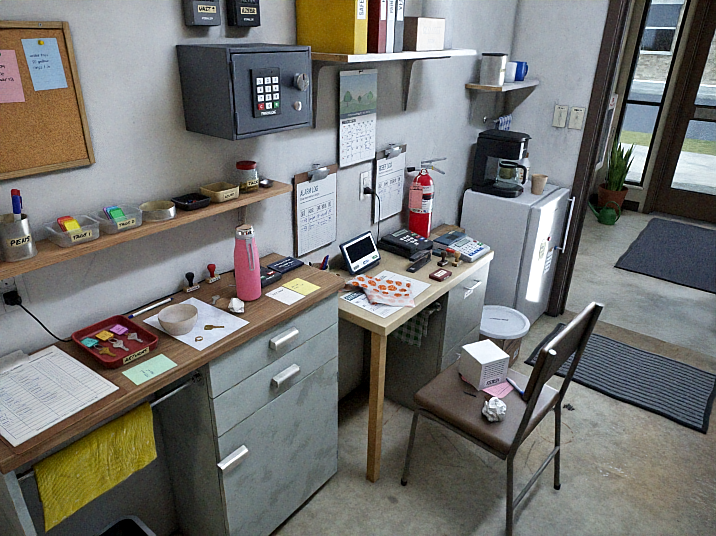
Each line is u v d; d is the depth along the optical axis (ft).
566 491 6.745
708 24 14.745
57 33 3.660
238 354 4.609
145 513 5.618
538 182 9.121
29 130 3.690
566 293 10.684
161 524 5.856
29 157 3.738
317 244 6.595
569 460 7.231
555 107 9.467
